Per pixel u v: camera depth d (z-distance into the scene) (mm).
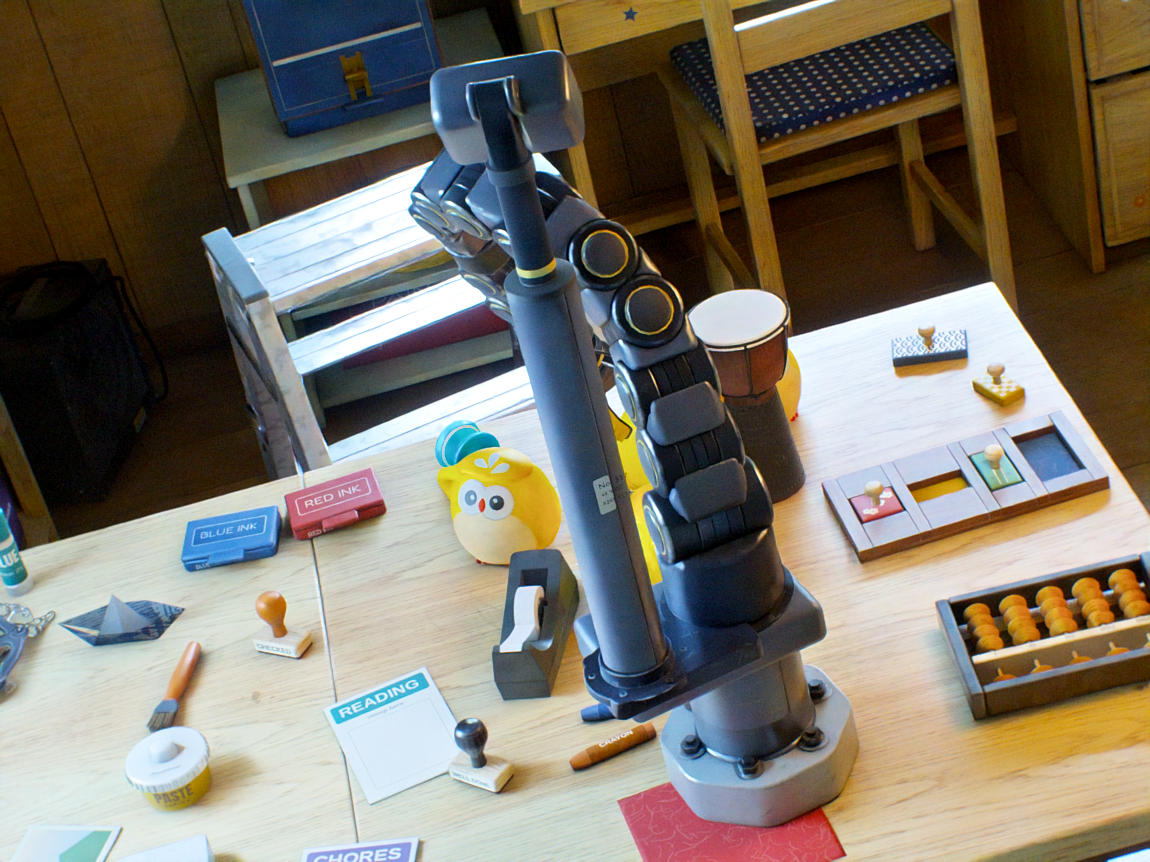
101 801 2293
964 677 2136
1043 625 2212
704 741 2102
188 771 2236
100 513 4098
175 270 4379
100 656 2480
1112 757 2064
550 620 2310
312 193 4335
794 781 2061
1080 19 3855
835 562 2357
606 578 1906
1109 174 3943
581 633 2051
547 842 2123
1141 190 3969
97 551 2637
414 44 3883
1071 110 3916
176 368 4439
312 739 2303
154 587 2560
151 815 2262
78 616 2505
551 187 1942
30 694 2453
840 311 4131
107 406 4271
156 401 4316
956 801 2060
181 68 4181
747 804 2069
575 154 3781
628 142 4401
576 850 2107
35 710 2429
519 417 2679
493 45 4080
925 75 3690
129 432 4231
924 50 3753
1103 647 2154
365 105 3905
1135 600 2183
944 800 2064
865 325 2685
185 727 2291
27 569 2637
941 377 2573
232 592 2523
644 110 4374
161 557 2602
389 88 3915
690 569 1974
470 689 2315
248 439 4191
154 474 4162
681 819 2110
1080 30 3871
